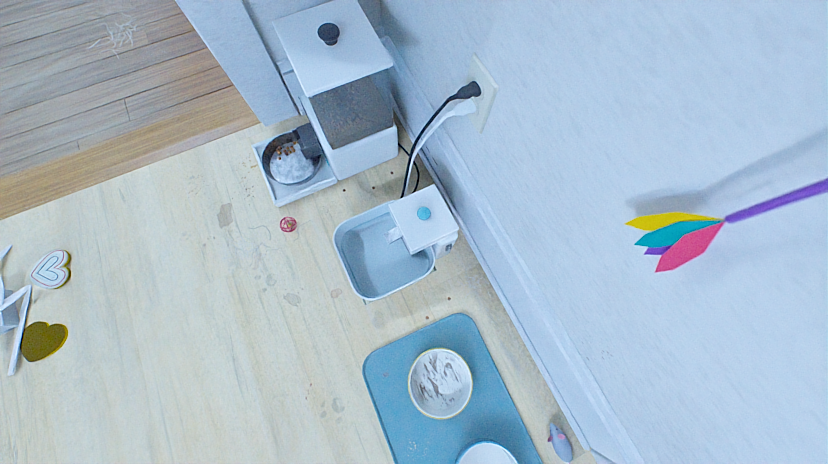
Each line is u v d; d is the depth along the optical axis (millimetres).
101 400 678
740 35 197
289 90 825
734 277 262
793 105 188
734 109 215
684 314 324
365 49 571
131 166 845
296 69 554
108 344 712
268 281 762
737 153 224
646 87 263
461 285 769
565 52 322
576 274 473
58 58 951
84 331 719
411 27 641
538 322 635
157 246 783
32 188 818
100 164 843
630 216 335
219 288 755
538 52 356
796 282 224
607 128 315
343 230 748
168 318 732
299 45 570
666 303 340
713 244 267
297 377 700
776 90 192
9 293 733
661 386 404
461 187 713
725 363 305
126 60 954
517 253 621
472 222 745
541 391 702
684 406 381
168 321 730
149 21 1002
